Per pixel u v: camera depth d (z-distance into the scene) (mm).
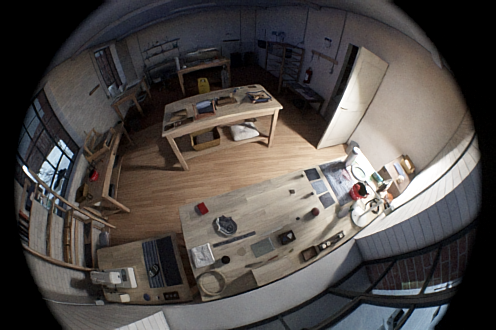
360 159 1373
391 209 790
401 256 441
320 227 1032
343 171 1289
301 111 3162
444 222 178
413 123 1029
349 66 2534
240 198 1141
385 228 594
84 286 687
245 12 2791
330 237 977
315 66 2495
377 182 1238
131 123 2578
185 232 1001
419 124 918
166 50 3255
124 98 2323
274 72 4195
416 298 118
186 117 1643
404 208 604
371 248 716
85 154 1455
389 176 1210
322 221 1055
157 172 2263
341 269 786
